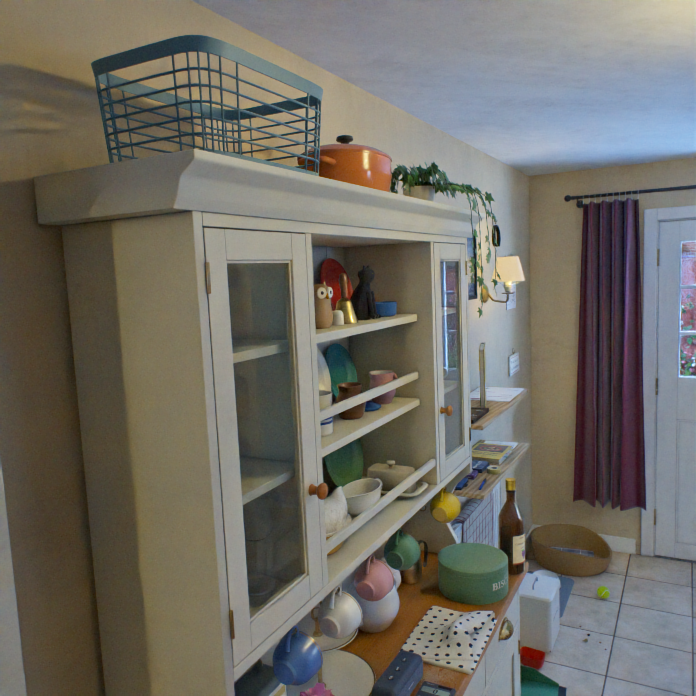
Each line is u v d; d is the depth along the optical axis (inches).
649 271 143.75
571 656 114.17
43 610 38.99
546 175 152.32
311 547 45.21
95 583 41.43
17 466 37.32
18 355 37.27
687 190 138.83
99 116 42.09
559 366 156.32
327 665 58.95
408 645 61.51
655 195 141.88
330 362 66.92
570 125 100.30
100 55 42.09
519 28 58.50
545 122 97.42
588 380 148.82
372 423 57.76
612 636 119.73
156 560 38.42
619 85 78.83
